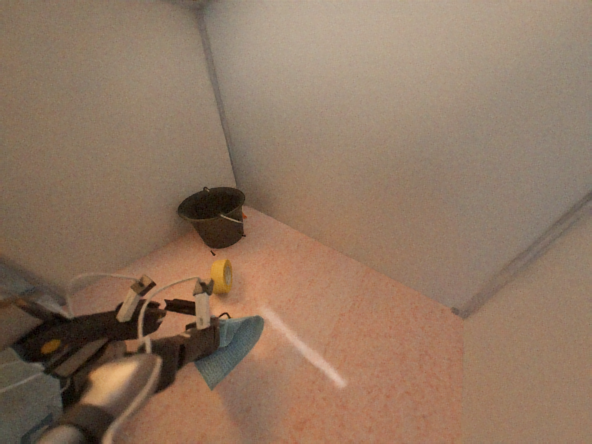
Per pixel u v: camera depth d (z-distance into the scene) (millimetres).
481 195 464
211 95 895
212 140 978
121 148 710
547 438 272
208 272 827
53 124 568
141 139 747
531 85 343
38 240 629
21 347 326
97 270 788
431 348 572
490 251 509
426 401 477
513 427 325
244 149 998
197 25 757
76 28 540
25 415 1053
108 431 197
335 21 481
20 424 1025
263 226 1091
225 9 666
